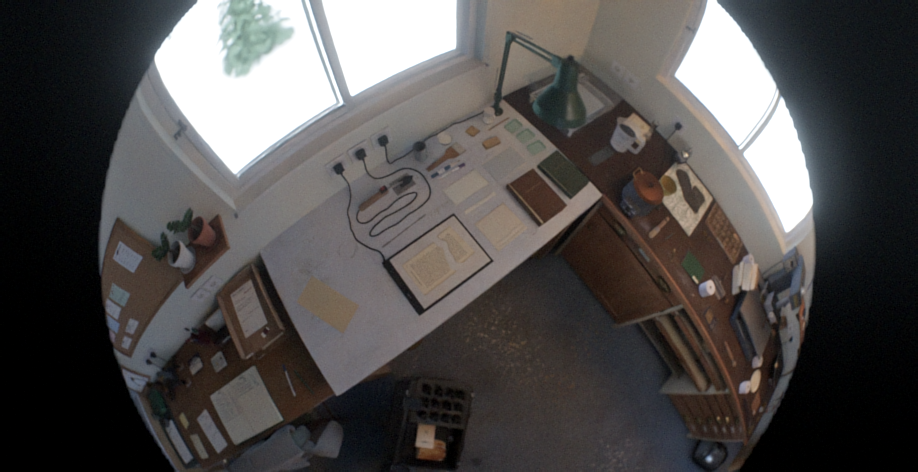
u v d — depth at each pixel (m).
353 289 1.119
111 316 0.488
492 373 1.842
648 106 1.370
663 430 1.649
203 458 0.901
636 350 1.871
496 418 1.745
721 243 1.181
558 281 2.038
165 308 0.884
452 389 1.664
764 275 1.097
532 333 1.925
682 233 1.209
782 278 0.859
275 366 1.138
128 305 0.625
